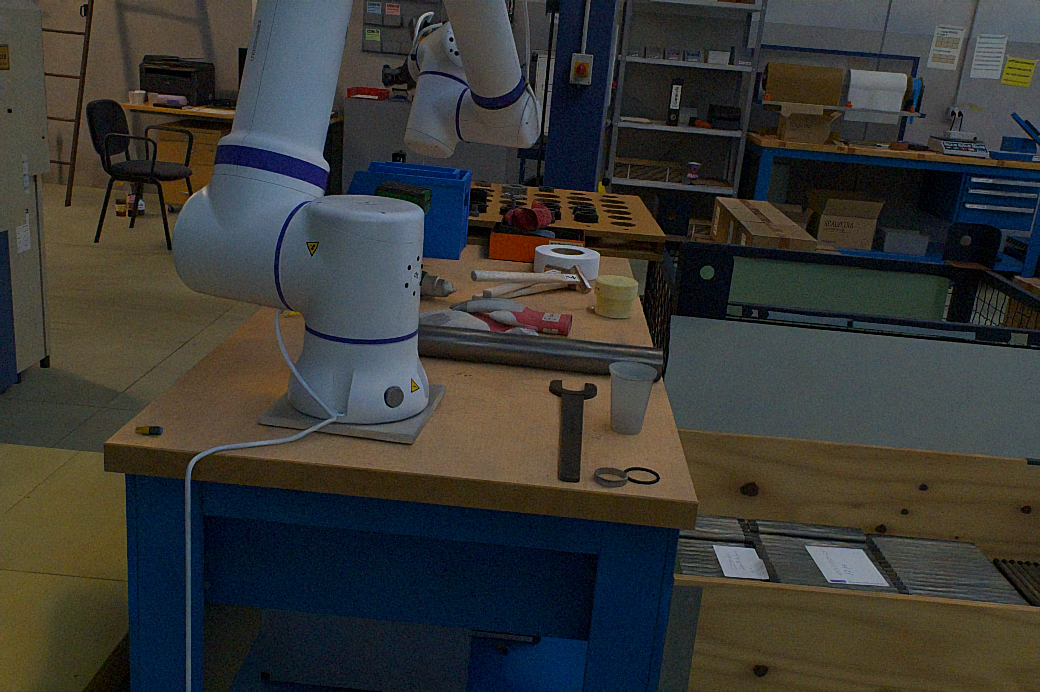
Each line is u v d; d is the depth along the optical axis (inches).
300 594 56.76
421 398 55.10
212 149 275.67
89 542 97.71
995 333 110.56
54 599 88.09
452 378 63.26
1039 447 110.56
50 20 296.52
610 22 184.96
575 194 128.88
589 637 52.83
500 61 67.40
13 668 78.78
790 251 147.31
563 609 56.17
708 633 74.35
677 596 73.40
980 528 104.52
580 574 55.48
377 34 292.34
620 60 291.00
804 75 276.56
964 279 147.28
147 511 51.95
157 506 51.84
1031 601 95.78
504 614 56.46
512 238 97.52
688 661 74.99
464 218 99.69
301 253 52.09
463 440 53.74
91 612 86.65
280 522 51.82
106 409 142.96
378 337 52.60
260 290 53.85
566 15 185.00
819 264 148.01
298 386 53.86
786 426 111.22
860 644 74.42
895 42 286.14
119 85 300.88
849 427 111.06
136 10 294.37
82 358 162.39
